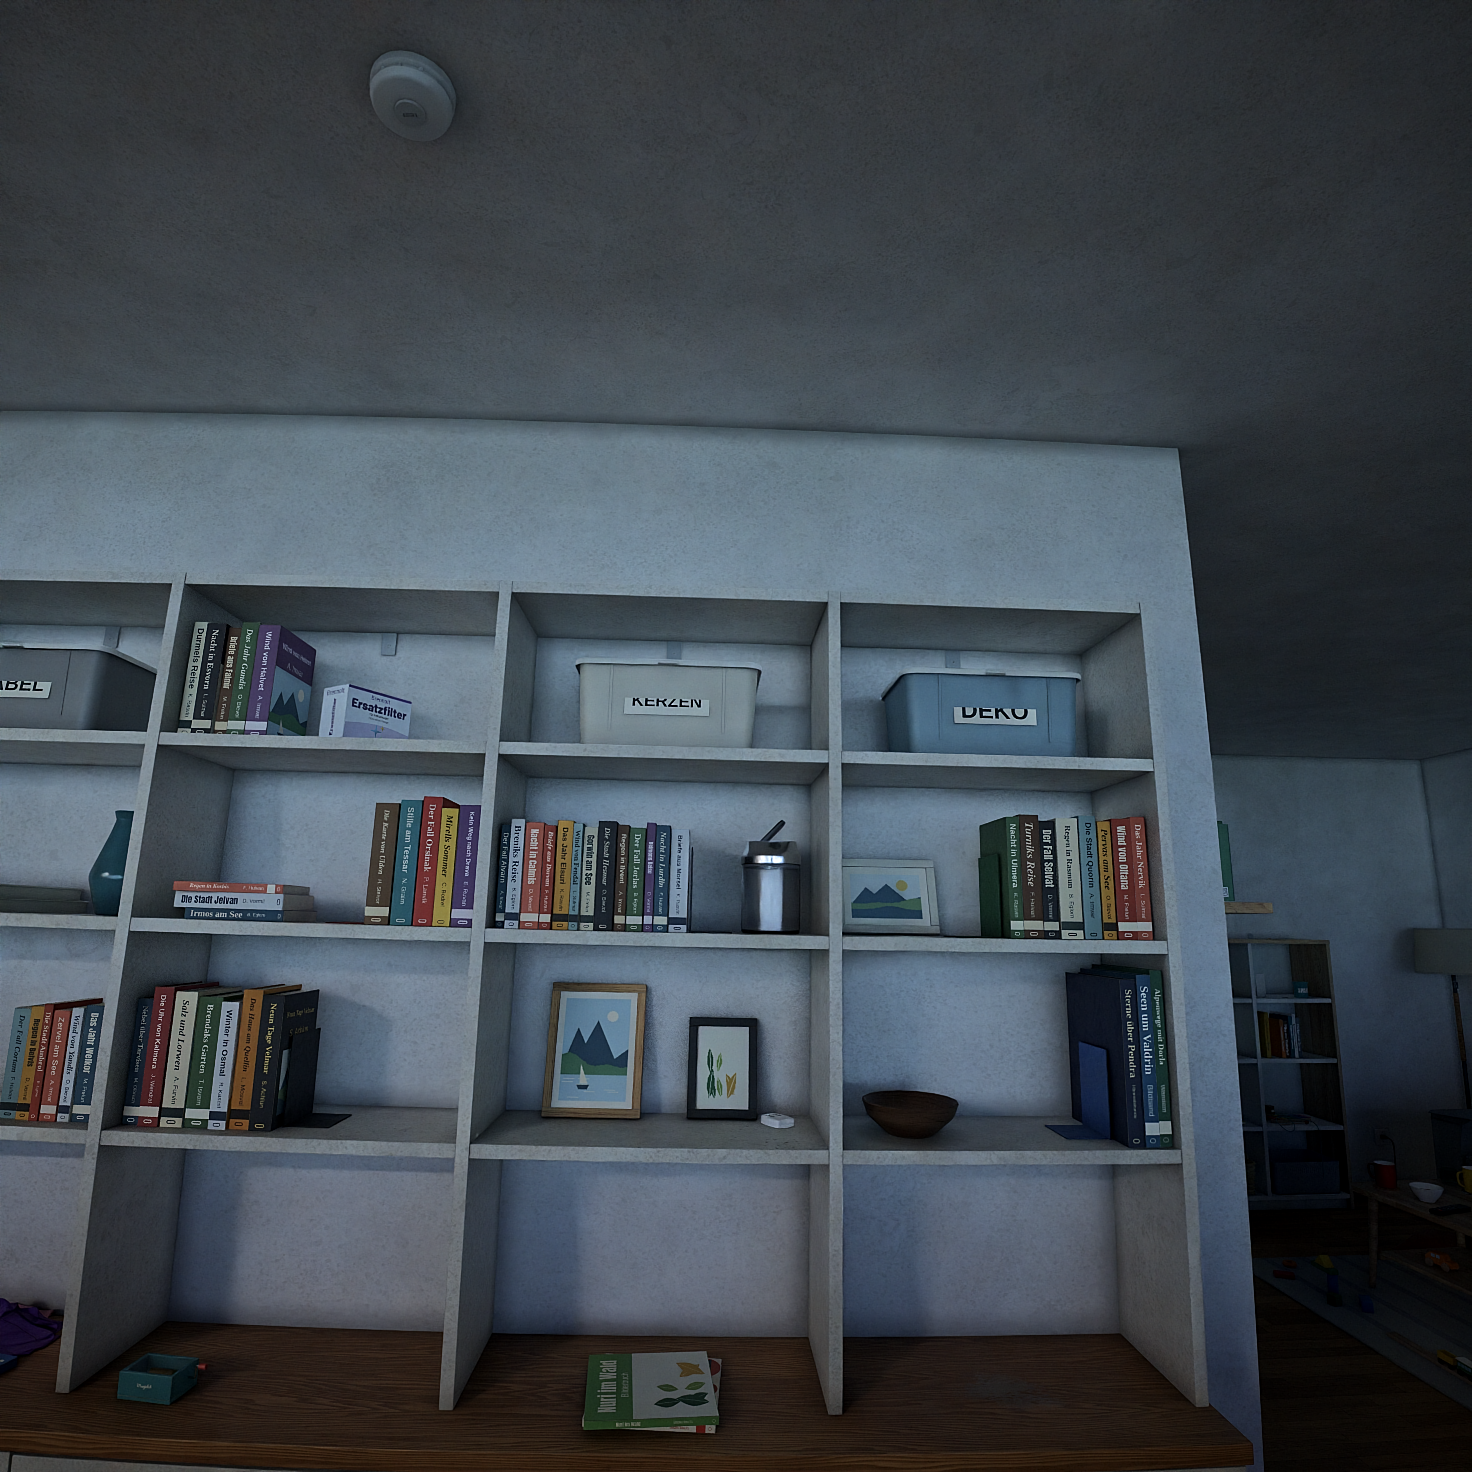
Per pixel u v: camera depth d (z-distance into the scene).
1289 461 1.981
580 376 1.740
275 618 1.704
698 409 1.848
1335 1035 4.705
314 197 1.297
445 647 1.784
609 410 1.857
